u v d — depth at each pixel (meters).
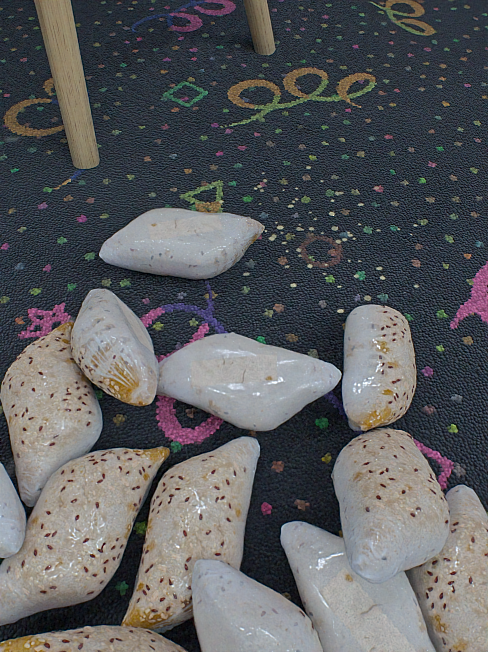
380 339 0.375
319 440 0.395
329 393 0.418
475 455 0.391
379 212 0.536
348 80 0.671
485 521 0.327
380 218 0.531
